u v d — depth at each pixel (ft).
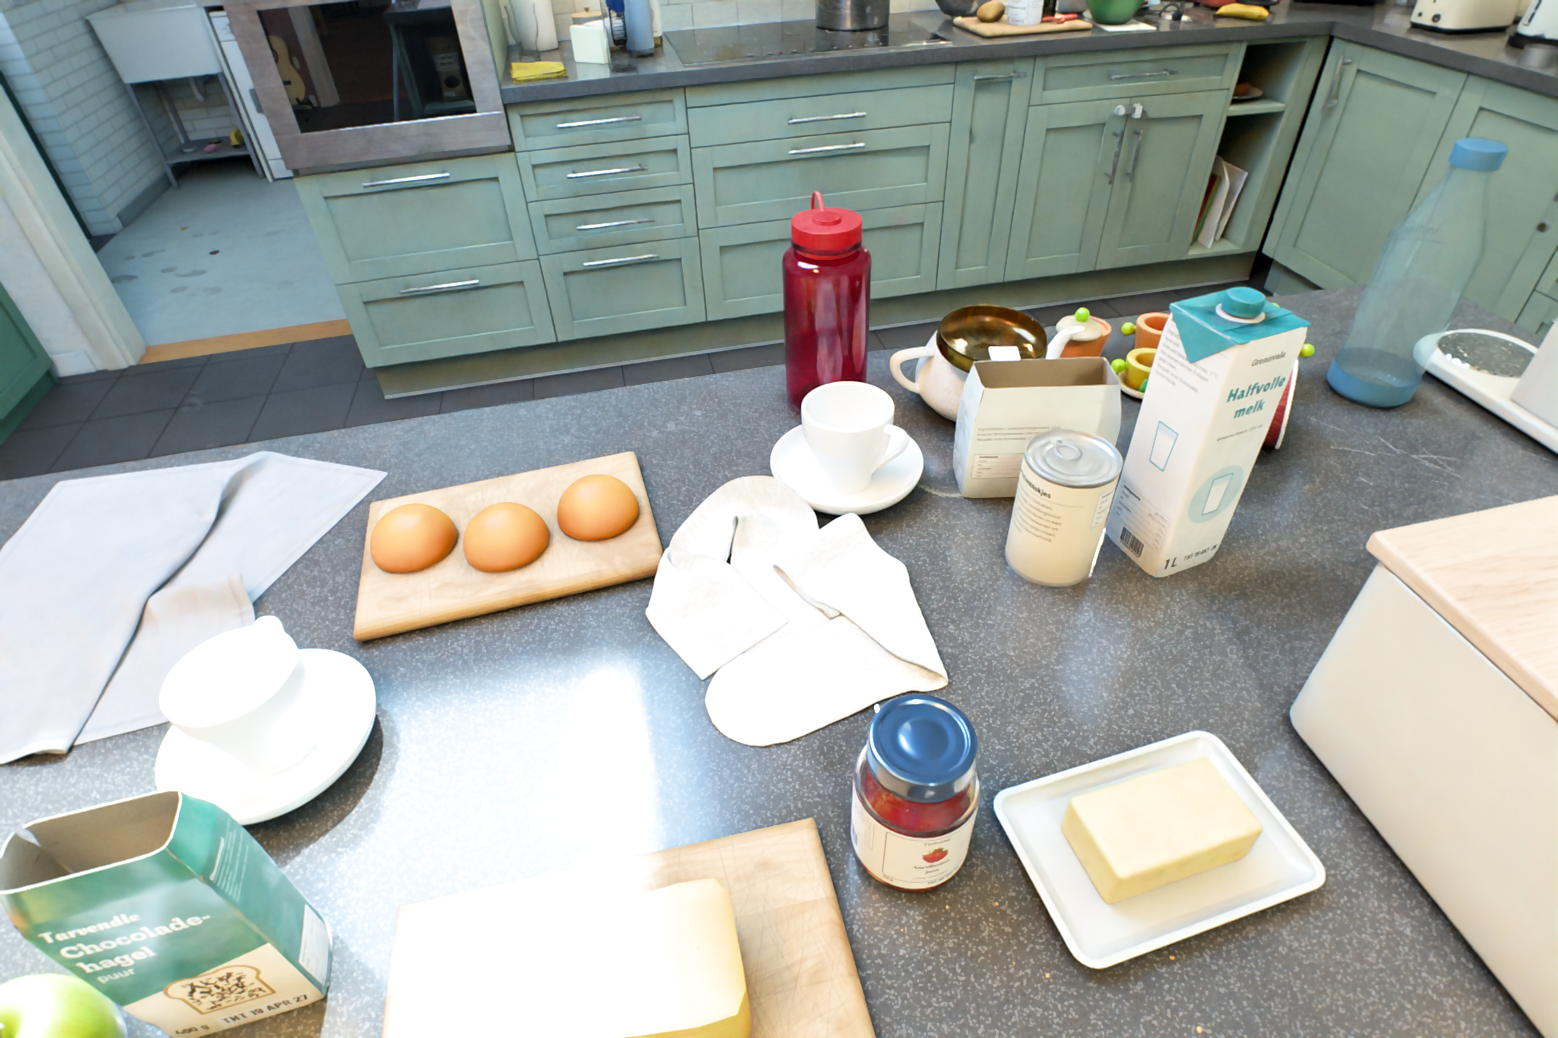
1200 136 8.770
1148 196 9.128
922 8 9.166
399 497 2.590
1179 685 1.983
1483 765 1.395
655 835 1.741
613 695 2.028
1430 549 1.500
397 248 7.791
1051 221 9.076
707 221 8.245
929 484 2.616
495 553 2.273
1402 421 2.785
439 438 2.925
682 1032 1.253
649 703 2.006
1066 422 2.369
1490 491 2.486
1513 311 7.050
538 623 2.222
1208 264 10.100
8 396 8.628
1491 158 2.346
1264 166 9.215
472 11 6.640
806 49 7.657
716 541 2.372
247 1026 1.475
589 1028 1.249
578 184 7.757
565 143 7.505
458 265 7.992
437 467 2.791
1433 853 1.523
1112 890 1.533
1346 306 3.436
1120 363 2.911
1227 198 9.762
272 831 1.775
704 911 1.382
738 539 2.371
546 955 1.335
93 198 13.011
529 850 1.725
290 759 1.853
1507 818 1.365
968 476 2.497
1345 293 3.528
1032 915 1.582
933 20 8.684
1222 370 1.846
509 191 7.663
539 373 9.130
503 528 2.285
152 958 1.275
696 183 7.985
